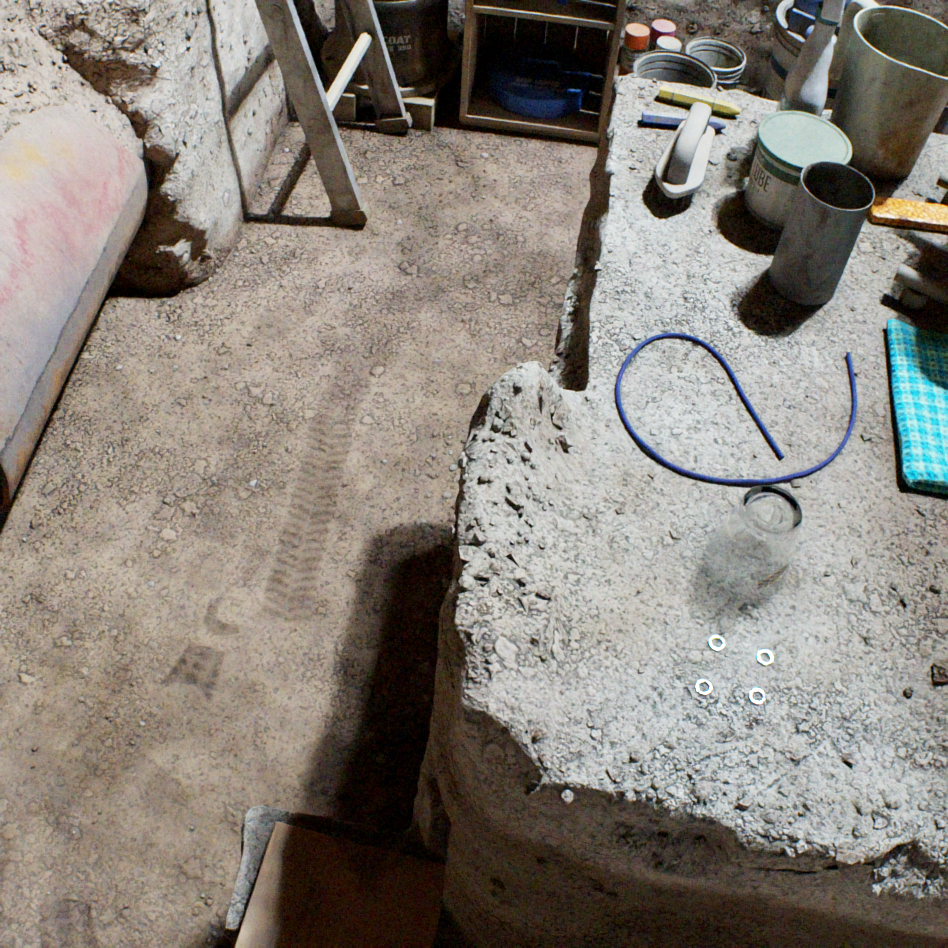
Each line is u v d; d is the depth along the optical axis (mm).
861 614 1011
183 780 1849
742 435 1134
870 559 1048
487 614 955
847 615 1010
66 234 1956
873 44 1376
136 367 2399
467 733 934
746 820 888
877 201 1357
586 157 2893
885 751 928
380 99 2859
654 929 1076
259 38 2591
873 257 1311
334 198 2627
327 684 1973
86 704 1924
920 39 1352
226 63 2397
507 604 966
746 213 1346
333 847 1343
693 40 2977
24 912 1693
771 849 879
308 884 1313
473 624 953
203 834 1795
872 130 1344
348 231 2681
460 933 1305
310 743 1903
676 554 1045
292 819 1400
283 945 1266
